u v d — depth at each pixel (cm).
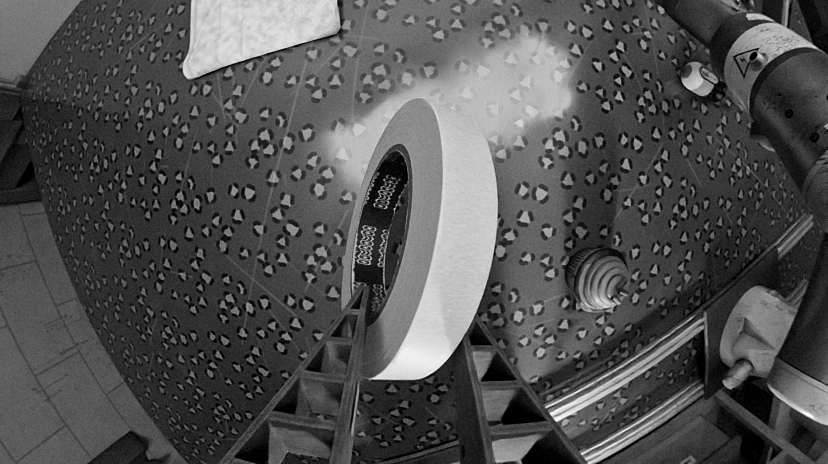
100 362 77.5
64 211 30.1
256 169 28.5
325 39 26.3
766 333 21.2
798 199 26.4
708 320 26.9
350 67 26.8
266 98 27.4
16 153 47.7
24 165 53.4
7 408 38.7
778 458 37.6
